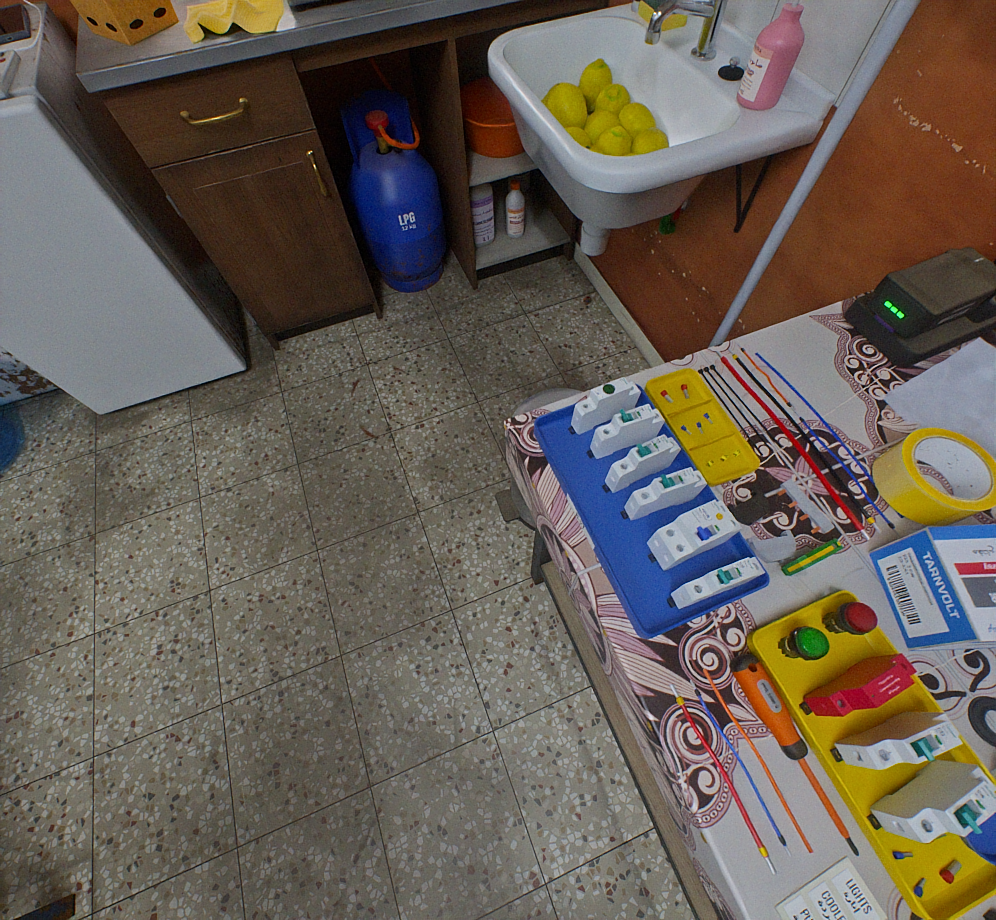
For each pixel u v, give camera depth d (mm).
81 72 913
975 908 391
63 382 1384
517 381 1594
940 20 620
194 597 1288
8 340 1227
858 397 627
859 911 390
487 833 1028
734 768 441
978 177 639
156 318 1328
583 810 1042
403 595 1273
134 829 1051
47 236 1071
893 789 426
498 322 1721
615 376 1591
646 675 480
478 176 1476
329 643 1221
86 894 1001
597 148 870
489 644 1208
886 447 592
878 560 516
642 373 657
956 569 435
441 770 1084
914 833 377
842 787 416
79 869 1021
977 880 394
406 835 1031
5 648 1241
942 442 546
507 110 1601
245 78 1027
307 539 1355
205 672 1198
